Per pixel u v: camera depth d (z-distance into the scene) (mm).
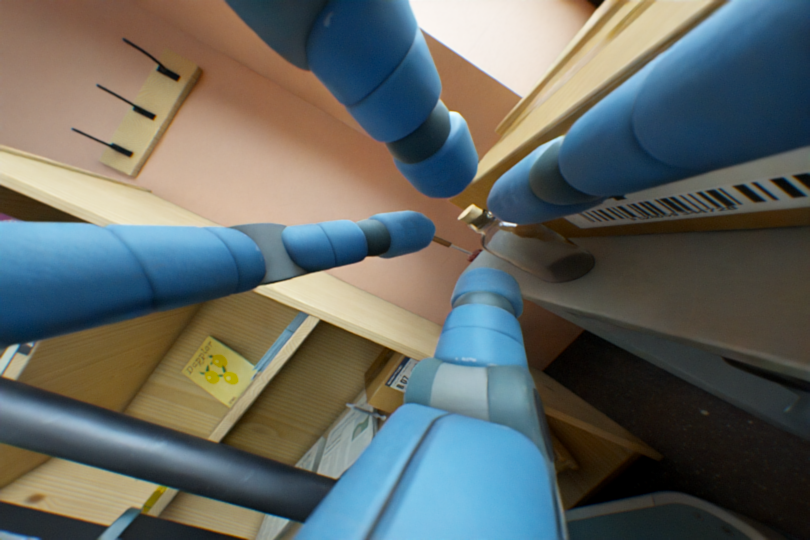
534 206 50
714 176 73
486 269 80
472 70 298
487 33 283
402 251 80
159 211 450
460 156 59
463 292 71
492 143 409
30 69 522
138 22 518
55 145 557
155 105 537
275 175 604
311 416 755
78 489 526
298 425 759
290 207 624
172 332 617
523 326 752
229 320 666
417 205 646
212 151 582
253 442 761
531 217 57
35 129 547
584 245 154
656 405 512
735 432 409
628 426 526
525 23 283
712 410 446
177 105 547
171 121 562
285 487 258
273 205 620
